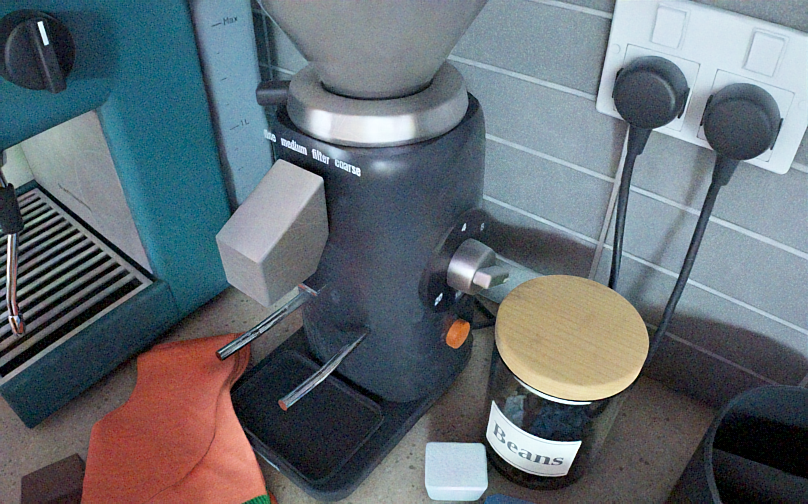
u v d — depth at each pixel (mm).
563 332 299
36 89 262
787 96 252
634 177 342
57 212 505
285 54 483
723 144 266
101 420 368
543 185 389
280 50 484
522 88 359
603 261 391
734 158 266
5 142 281
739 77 263
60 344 369
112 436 358
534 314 310
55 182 483
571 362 283
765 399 287
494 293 479
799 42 236
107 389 406
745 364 357
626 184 324
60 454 359
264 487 338
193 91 373
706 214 300
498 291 475
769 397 286
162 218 394
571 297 320
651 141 322
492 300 485
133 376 417
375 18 282
